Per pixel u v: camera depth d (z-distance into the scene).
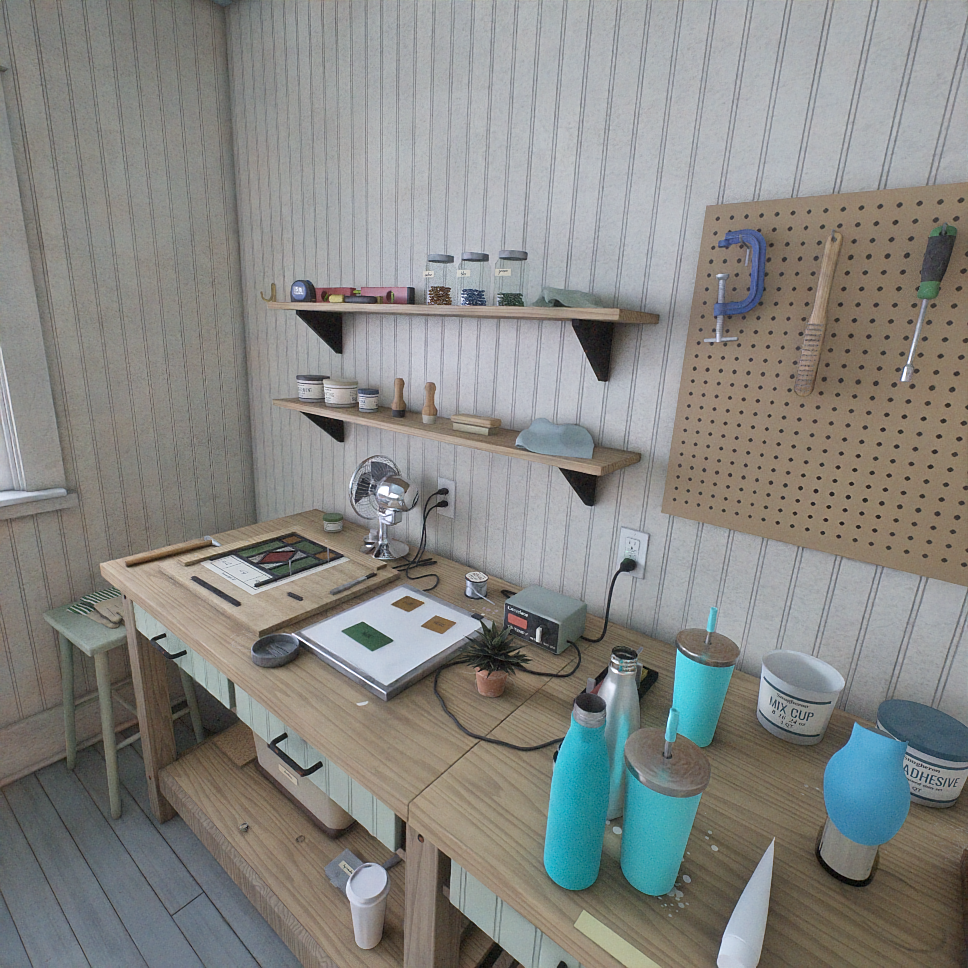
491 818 0.778
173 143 1.837
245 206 2.007
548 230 1.279
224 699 1.207
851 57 0.892
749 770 0.891
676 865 0.668
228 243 2.043
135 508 1.979
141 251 1.829
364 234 1.654
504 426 1.460
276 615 1.247
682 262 1.109
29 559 1.761
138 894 1.490
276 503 2.249
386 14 1.455
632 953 0.615
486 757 0.889
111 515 1.922
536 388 1.377
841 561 1.031
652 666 1.160
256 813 1.523
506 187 1.326
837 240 0.894
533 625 1.193
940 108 0.839
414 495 1.551
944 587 0.942
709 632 0.907
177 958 1.347
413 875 0.874
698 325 1.092
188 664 1.302
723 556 1.165
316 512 1.989
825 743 0.961
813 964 0.615
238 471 2.261
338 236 1.727
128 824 1.692
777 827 0.788
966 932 0.651
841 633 1.053
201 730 1.905
